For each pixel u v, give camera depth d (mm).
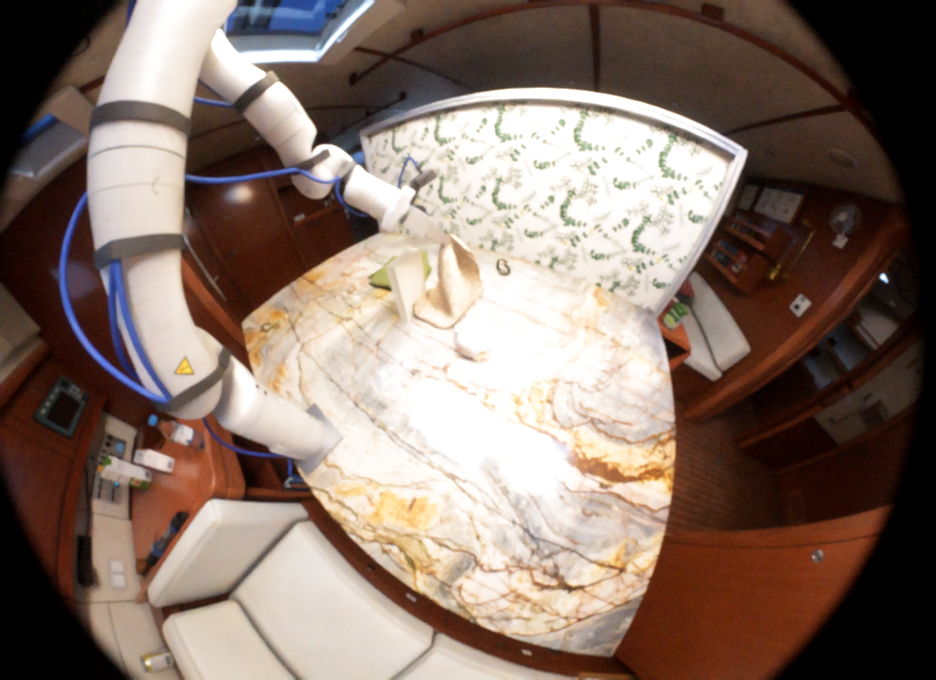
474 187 672
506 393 387
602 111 234
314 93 476
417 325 532
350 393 394
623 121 220
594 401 351
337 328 540
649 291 509
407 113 493
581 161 391
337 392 395
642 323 506
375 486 265
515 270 723
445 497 256
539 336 488
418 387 405
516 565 163
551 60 326
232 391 155
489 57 398
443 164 652
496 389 395
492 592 132
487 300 596
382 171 817
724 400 500
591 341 467
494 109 390
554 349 457
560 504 226
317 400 378
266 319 604
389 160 746
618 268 550
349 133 1578
